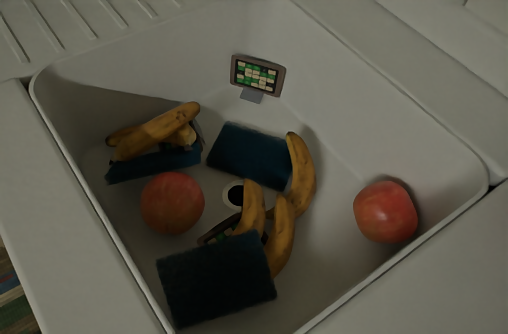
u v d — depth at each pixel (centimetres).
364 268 55.9
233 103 71.3
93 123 61.4
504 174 45.6
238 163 63.5
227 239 50.0
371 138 58.6
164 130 56.5
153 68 61.0
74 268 37.2
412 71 53.7
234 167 62.4
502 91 51.5
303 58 63.5
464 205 42.8
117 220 58.0
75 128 59.6
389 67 53.9
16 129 45.4
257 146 64.7
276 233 53.1
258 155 63.9
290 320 51.6
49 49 53.8
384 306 36.6
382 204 52.5
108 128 63.8
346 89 58.7
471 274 38.7
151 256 55.4
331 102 62.4
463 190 48.3
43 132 45.4
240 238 48.9
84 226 39.5
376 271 38.4
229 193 61.1
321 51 59.7
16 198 40.7
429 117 49.5
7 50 53.3
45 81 51.6
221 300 49.4
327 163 65.2
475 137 48.0
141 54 58.1
